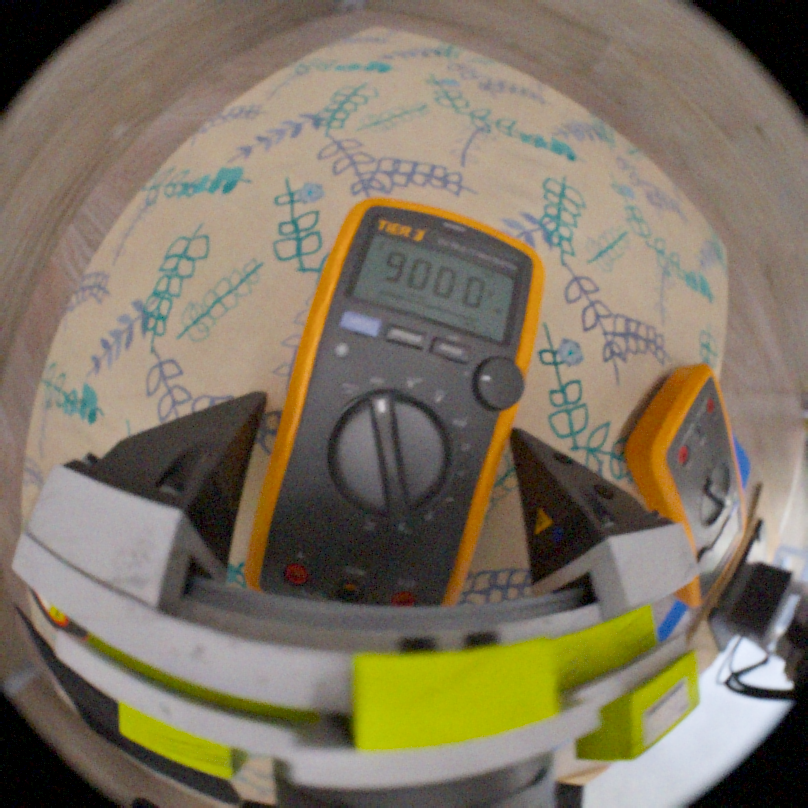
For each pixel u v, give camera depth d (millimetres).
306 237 142
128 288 132
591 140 163
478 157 152
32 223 82
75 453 125
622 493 87
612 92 157
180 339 135
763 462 173
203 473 61
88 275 129
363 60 151
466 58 159
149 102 111
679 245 165
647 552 61
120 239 132
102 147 105
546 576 83
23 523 111
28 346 121
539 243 152
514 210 151
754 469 170
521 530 145
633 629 51
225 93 141
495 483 145
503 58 164
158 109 127
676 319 160
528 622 55
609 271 155
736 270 177
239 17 87
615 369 153
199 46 94
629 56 95
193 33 73
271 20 116
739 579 144
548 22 108
